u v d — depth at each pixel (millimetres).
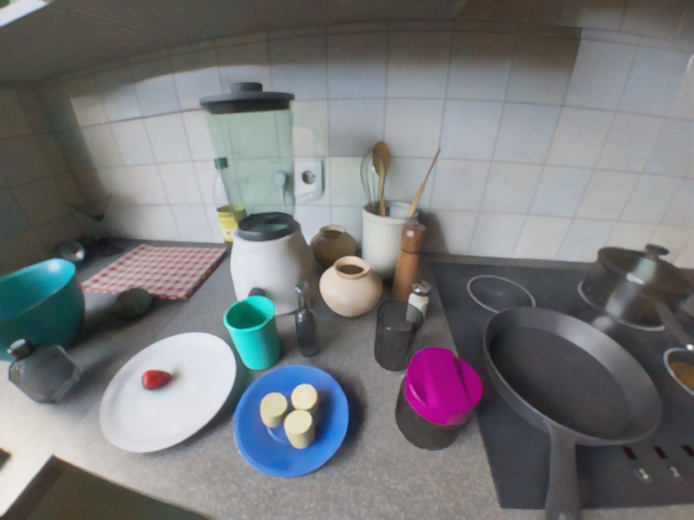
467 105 498
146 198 743
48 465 253
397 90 506
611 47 391
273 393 315
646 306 388
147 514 442
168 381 358
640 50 381
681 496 192
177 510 532
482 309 482
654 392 261
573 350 373
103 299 542
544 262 634
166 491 240
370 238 553
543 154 519
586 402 296
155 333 452
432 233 666
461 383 244
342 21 446
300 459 264
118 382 340
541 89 455
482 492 234
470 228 641
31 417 296
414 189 613
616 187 521
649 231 555
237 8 362
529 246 639
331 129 569
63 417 302
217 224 754
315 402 306
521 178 555
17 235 594
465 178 578
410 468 262
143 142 647
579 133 482
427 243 683
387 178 610
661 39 363
